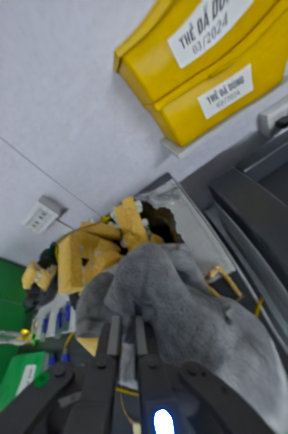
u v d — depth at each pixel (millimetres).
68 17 169
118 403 146
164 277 92
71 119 275
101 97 258
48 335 310
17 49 179
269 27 145
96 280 130
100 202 435
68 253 196
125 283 100
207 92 190
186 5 124
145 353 64
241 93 192
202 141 238
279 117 288
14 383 264
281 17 143
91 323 105
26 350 333
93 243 257
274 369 70
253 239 203
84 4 165
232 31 141
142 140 335
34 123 260
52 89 226
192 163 398
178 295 86
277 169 249
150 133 327
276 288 197
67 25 173
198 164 402
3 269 496
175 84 179
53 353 258
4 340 268
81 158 338
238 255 368
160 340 82
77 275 184
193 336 71
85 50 194
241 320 97
